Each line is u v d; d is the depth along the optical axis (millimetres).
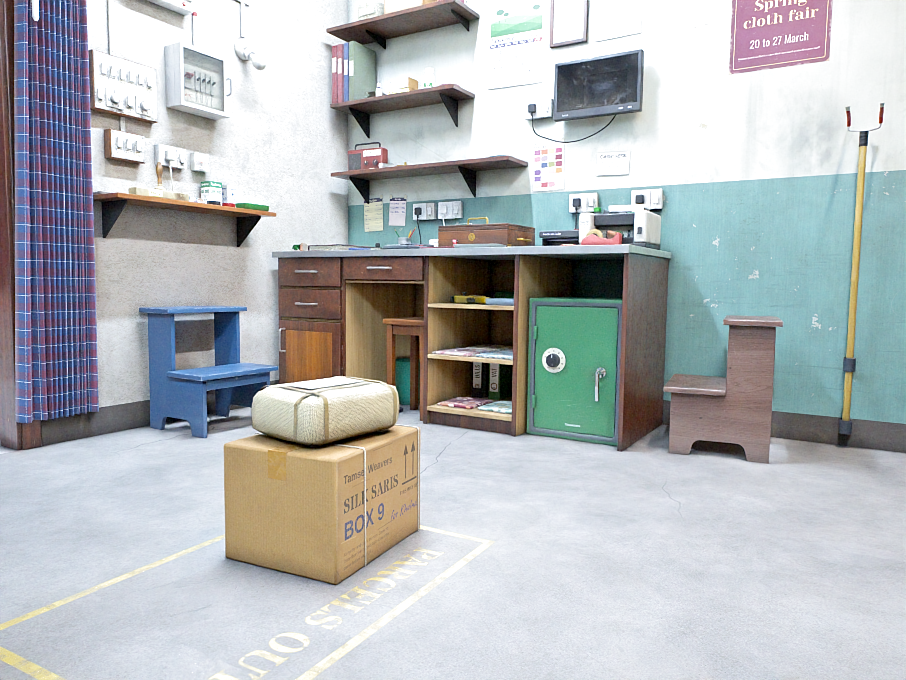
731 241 2800
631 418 2578
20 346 2353
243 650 1120
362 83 3567
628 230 2760
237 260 3194
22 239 2319
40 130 2345
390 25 3433
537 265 2813
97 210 2601
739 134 2757
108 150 2596
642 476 2175
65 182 2429
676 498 1953
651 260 2695
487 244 2730
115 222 2666
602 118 3048
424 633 1182
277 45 3331
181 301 2944
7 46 2291
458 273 3104
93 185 2583
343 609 1265
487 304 2775
